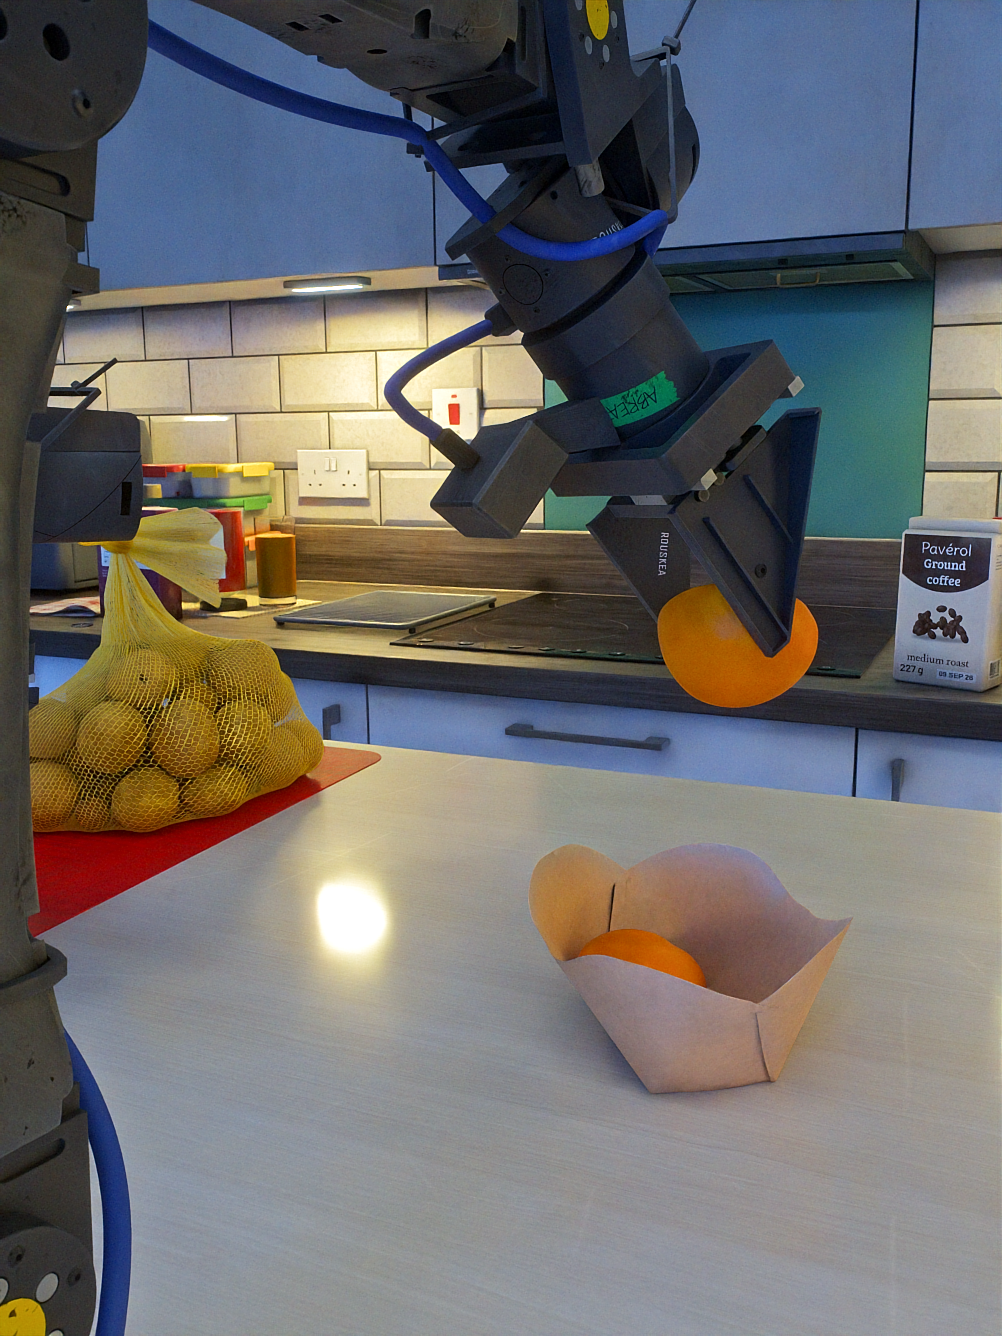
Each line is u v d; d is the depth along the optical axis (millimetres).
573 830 926
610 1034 560
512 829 930
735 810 970
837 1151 512
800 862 852
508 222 435
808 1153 510
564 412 472
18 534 245
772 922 641
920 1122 532
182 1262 448
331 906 783
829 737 1288
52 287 238
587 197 451
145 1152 517
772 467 494
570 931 645
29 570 254
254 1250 454
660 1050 541
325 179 1654
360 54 371
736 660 516
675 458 454
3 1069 244
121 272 1825
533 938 730
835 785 1294
